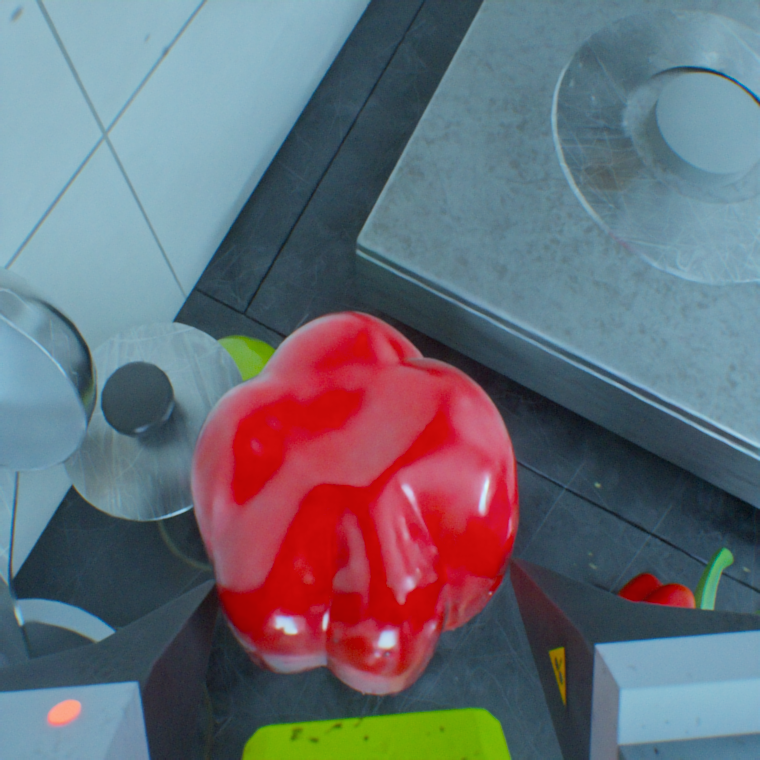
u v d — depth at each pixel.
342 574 0.146
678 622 0.123
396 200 0.376
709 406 0.343
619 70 0.416
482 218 0.375
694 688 0.104
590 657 0.116
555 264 0.367
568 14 0.432
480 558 0.155
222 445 0.153
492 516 0.155
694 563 0.413
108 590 0.391
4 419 0.220
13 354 0.214
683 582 0.408
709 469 0.385
